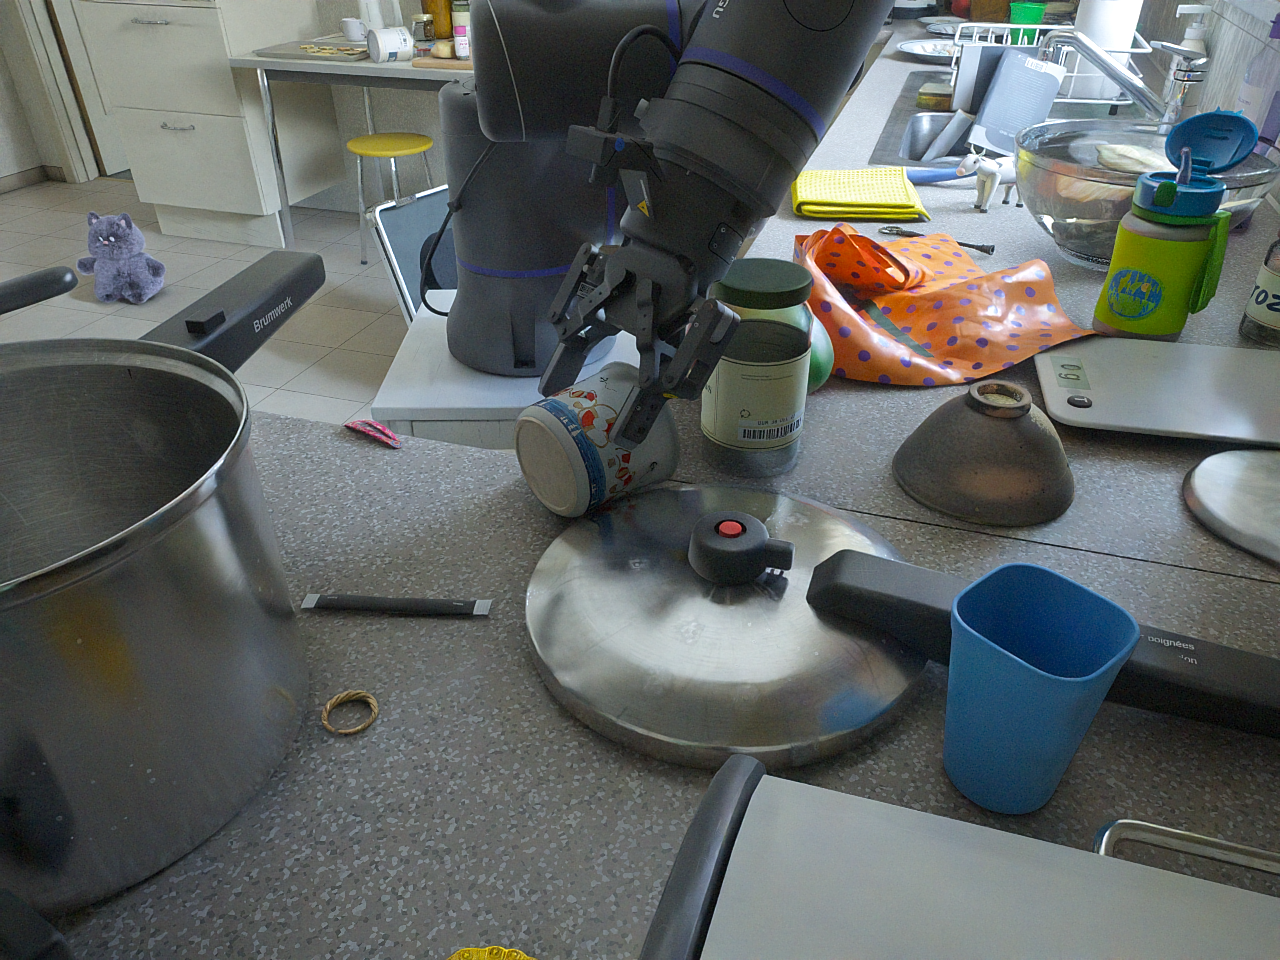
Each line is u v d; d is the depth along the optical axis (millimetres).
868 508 633
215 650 388
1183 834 351
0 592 306
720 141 536
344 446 704
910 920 201
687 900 196
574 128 519
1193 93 1393
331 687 493
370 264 3649
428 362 1055
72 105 4519
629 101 646
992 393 646
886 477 666
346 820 423
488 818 424
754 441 646
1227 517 602
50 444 493
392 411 967
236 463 383
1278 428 687
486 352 1016
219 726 400
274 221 3750
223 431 465
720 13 539
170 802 390
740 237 573
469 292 1017
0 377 468
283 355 2947
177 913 386
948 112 1699
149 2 3346
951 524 617
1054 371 767
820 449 699
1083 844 412
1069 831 418
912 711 478
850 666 465
